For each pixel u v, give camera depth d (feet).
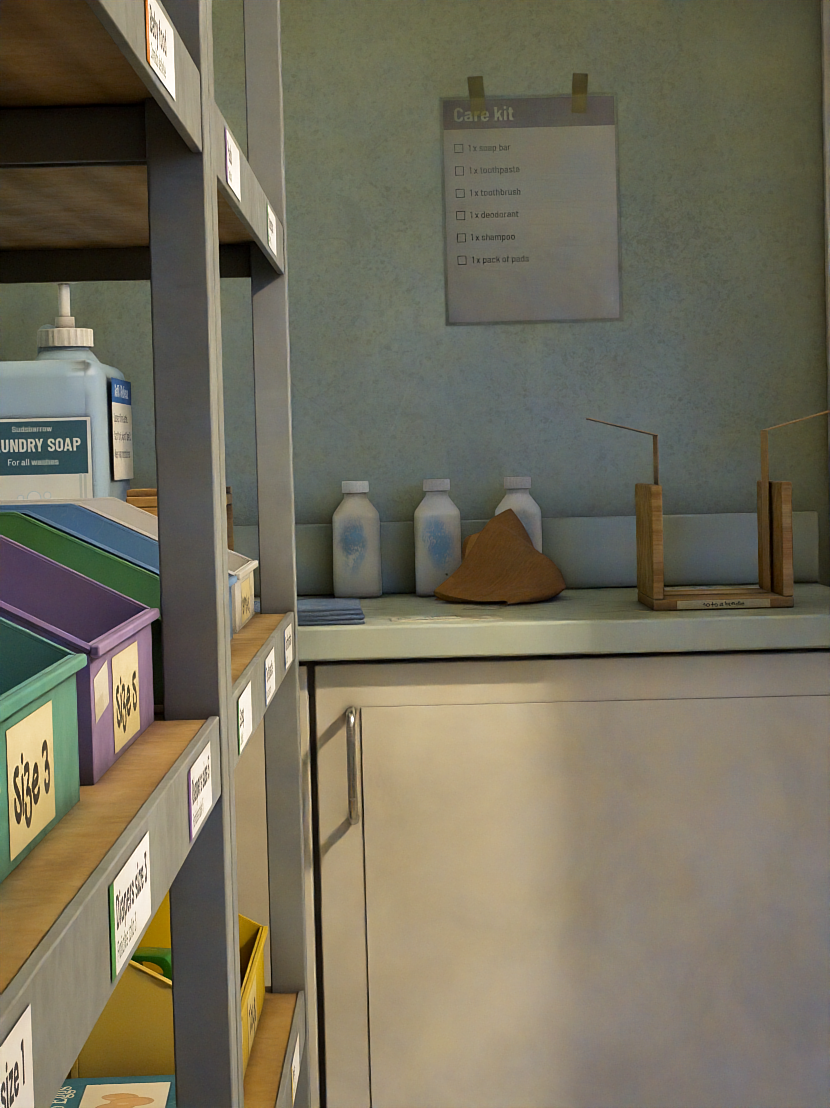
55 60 3.984
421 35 9.463
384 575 9.437
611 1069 7.844
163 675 4.469
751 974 7.831
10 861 2.837
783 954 7.828
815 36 9.472
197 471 4.449
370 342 9.522
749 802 7.803
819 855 7.813
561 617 7.867
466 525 9.429
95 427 8.343
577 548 9.436
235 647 6.165
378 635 7.706
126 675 4.030
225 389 9.529
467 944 7.821
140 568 5.534
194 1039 4.502
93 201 6.150
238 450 9.541
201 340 4.437
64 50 3.889
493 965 7.825
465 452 9.546
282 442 7.428
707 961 7.828
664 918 7.820
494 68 9.471
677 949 7.826
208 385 4.441
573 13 9.462
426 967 7.824
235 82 9.469
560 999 7.832
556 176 9.490
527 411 9.539
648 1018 7.837
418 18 9.460
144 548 6.464
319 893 7.878
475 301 9.512
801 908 7.821
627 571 9.441
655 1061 7.844
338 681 7.781
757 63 9.476
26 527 5.525
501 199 9.493
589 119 9.479
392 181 9.491
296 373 9.527
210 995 4.498
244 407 9.533
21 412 8.331
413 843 7.804
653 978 7.830
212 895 4.488
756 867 7.814
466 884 7.812
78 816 3.288
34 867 2.881
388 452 9.544
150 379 9.525
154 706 4.735
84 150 4.500
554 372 9.532
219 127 4.870
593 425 9.543
